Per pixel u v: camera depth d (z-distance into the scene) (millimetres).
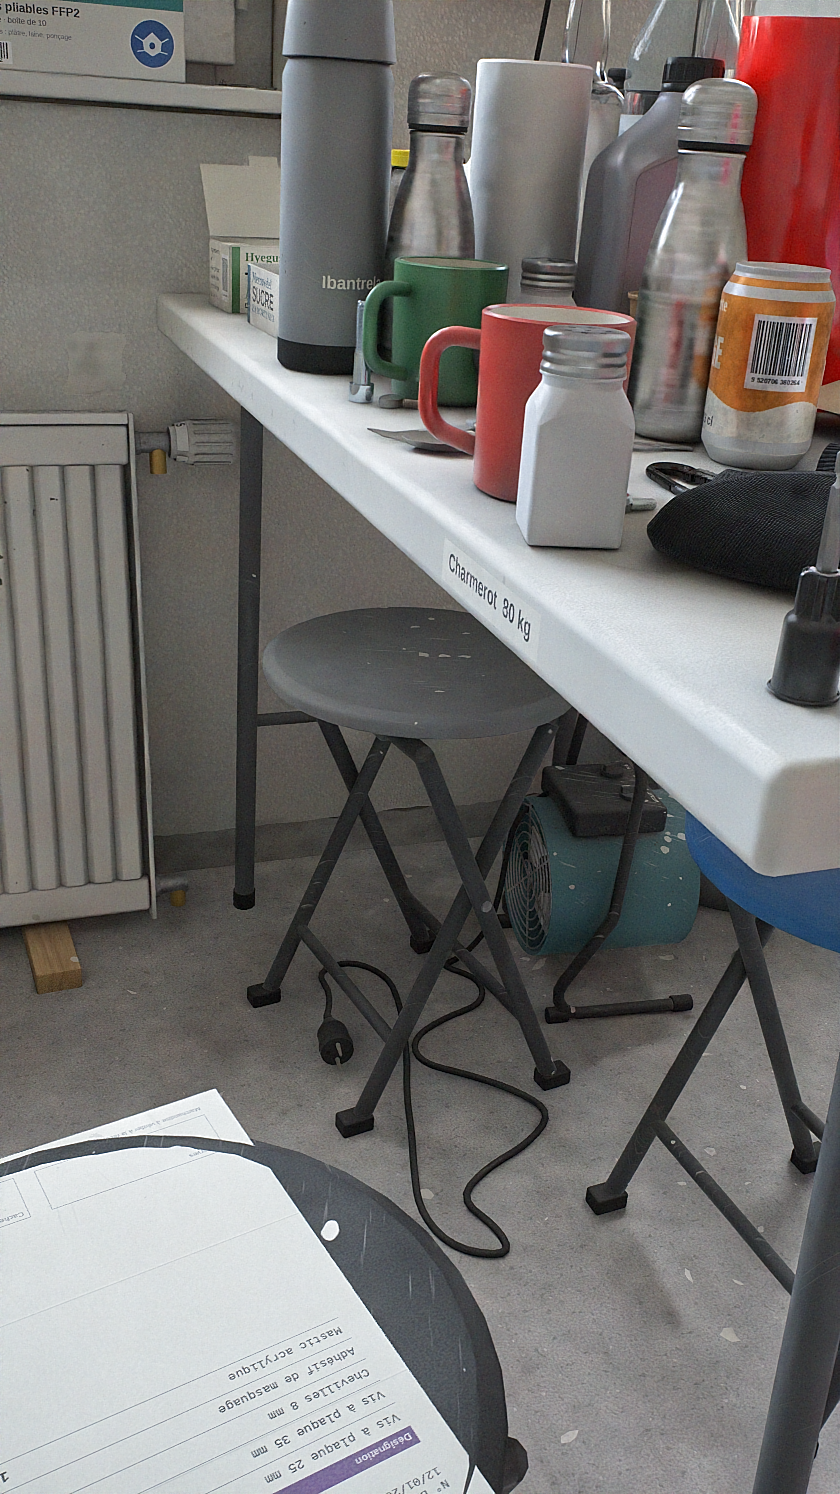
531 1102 1393
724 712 460
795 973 1652
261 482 1472
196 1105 692
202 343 1222
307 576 1673
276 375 1012
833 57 903
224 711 1710
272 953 1621
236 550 1628
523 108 980
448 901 1756
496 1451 525
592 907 1488
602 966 1640
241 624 1538
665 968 1644
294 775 1782
